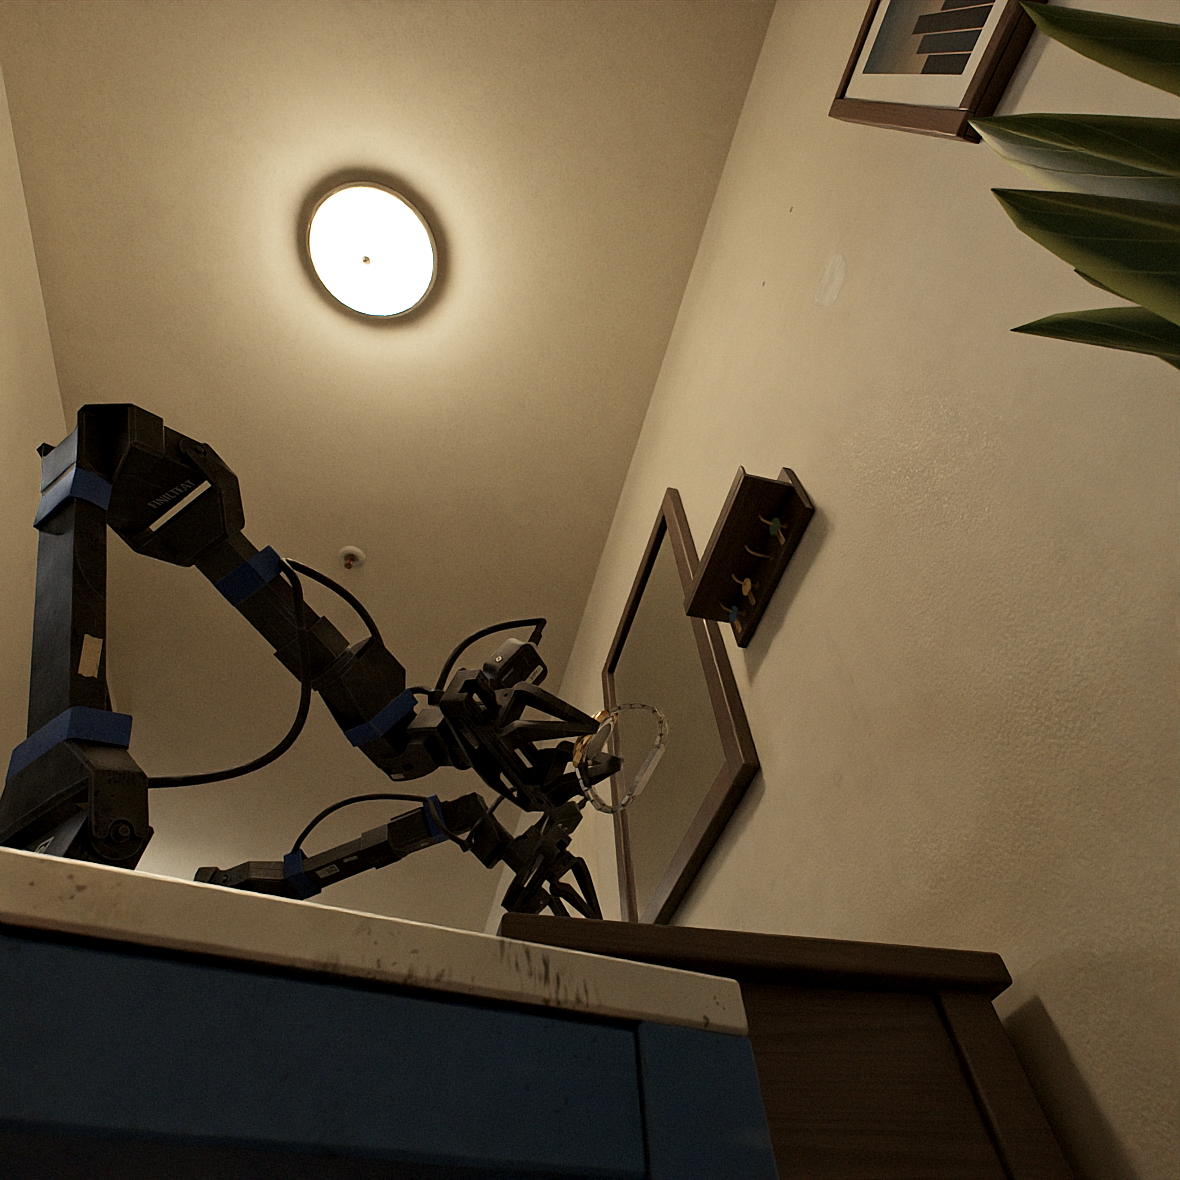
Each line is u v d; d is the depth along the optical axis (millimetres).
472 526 2157
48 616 439
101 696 417
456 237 1686
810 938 463
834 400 902
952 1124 413
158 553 572
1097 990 434
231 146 1553
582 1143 169
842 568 811
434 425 1960
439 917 3431
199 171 1577
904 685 665
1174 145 246
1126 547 467
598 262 1738
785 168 1231
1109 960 430
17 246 1592
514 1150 162
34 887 158
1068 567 509
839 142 1028
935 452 682
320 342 1810
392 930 185
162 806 2832
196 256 1677
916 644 659
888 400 779
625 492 2065
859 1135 395
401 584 2268
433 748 600
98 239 1644
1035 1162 402
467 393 1912
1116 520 478
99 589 451
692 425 1510
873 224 884
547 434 1995
